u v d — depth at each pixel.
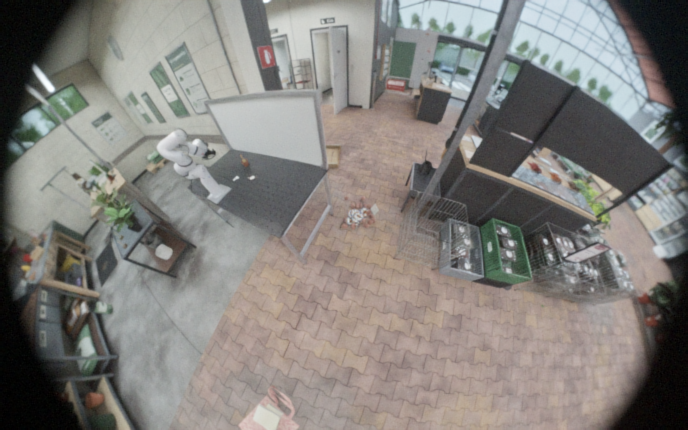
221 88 1.038
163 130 1.997
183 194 2.190
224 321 1.134
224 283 1.357
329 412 0.748
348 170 2.349
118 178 1.193
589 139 0.452
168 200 2.120
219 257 1.528
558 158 2.891
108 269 1.222
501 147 0.847
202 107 1.277
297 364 0.975
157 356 0.794
